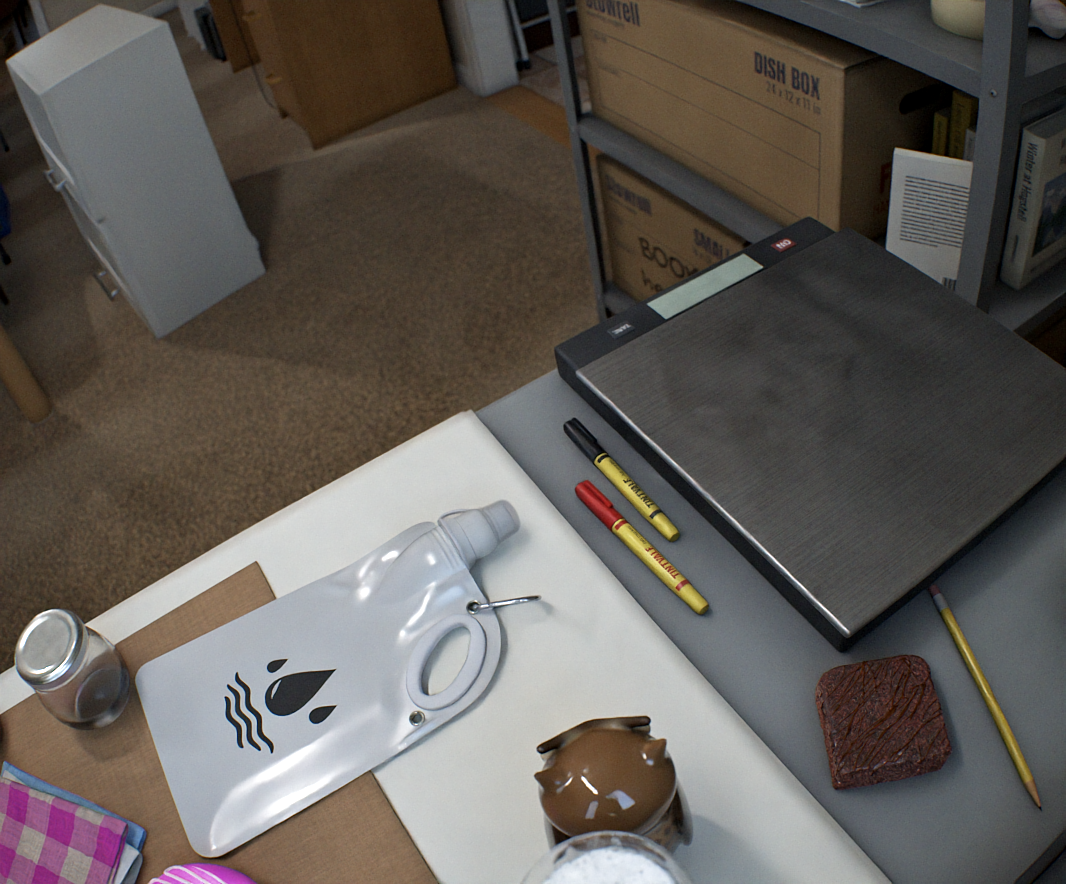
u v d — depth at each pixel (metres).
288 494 1.754
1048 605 0.533
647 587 0.603
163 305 2.174
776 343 0.678
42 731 0.567
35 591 1.684
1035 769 0.461
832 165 1.087
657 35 1.269
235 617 0.615
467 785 0.509
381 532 0.653
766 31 1.072
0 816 0.507
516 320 2.004
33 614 1.642
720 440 0.621
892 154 1.111
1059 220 1.053
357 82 2.734
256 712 0.552
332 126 2.784
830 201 1.130
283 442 1.860
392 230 2.358
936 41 0.818
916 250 1.063
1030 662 0.509
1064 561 0.553
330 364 2.010
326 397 1.934
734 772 0.488
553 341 1.935
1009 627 0.530
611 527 0.631
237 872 0.460
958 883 0.427
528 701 0.542
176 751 0.538
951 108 1.062
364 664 0.569
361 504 0.675
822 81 1.017
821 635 0.555
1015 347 0.635
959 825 0.451
